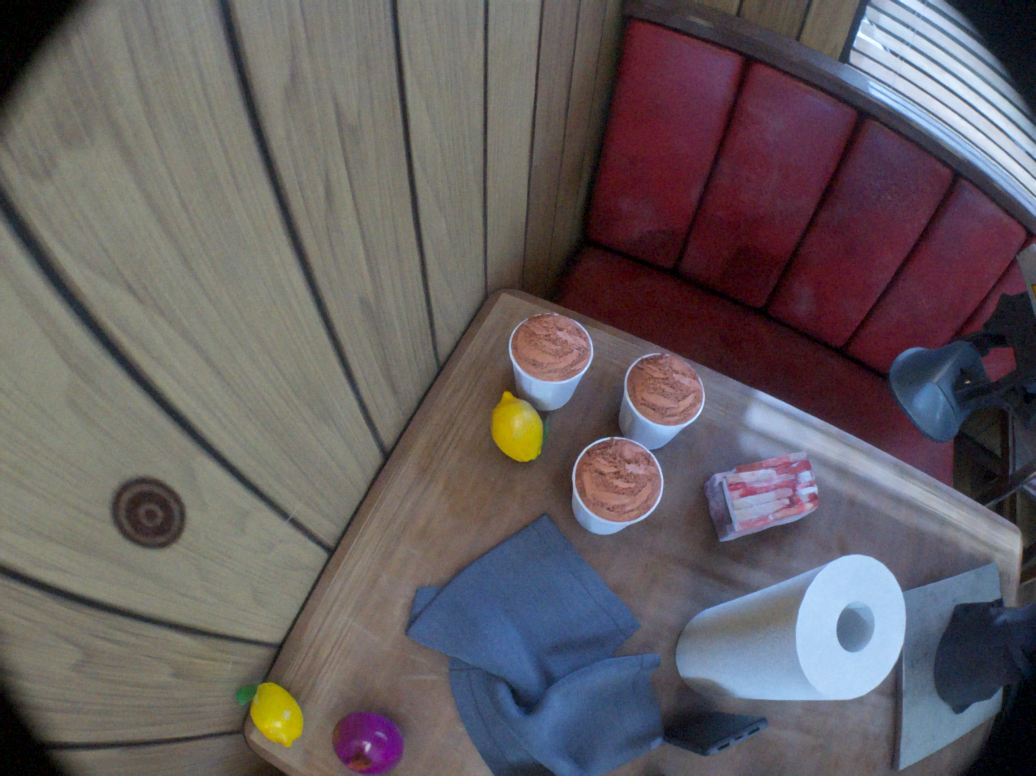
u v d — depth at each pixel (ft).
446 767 1.607
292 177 0.986
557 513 2.101
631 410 2.035
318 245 1.190
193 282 0.850
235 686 1.521
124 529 0.854
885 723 1.604
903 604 1.041
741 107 2.645
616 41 2.771
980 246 2.319
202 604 1.214
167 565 1.026
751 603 1.396
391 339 1.810
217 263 0.892
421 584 1.948
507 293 2.597
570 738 1.653
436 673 1.787
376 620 1.871
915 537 2.037
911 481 2.179
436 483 2.142
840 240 2.965
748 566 2.001
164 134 0.624
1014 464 3.050
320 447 1.617
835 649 1.001
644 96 2.877
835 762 1.546
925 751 1.441
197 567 1.153
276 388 1.265
